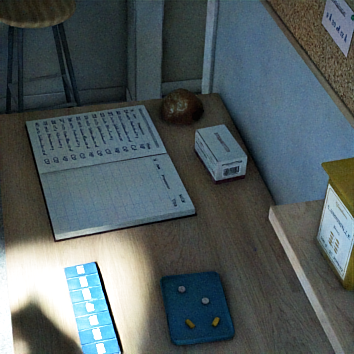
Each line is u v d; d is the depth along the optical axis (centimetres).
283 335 122.2
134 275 131.9
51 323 122.6
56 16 267.6
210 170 154.0
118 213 142.6
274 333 122.5
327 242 87.3
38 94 326.1
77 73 324.0
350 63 105.7
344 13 105.4
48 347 118.7
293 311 126.4
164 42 324.5
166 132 167.4
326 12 111.3
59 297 127.2
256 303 127.6
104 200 145.5
